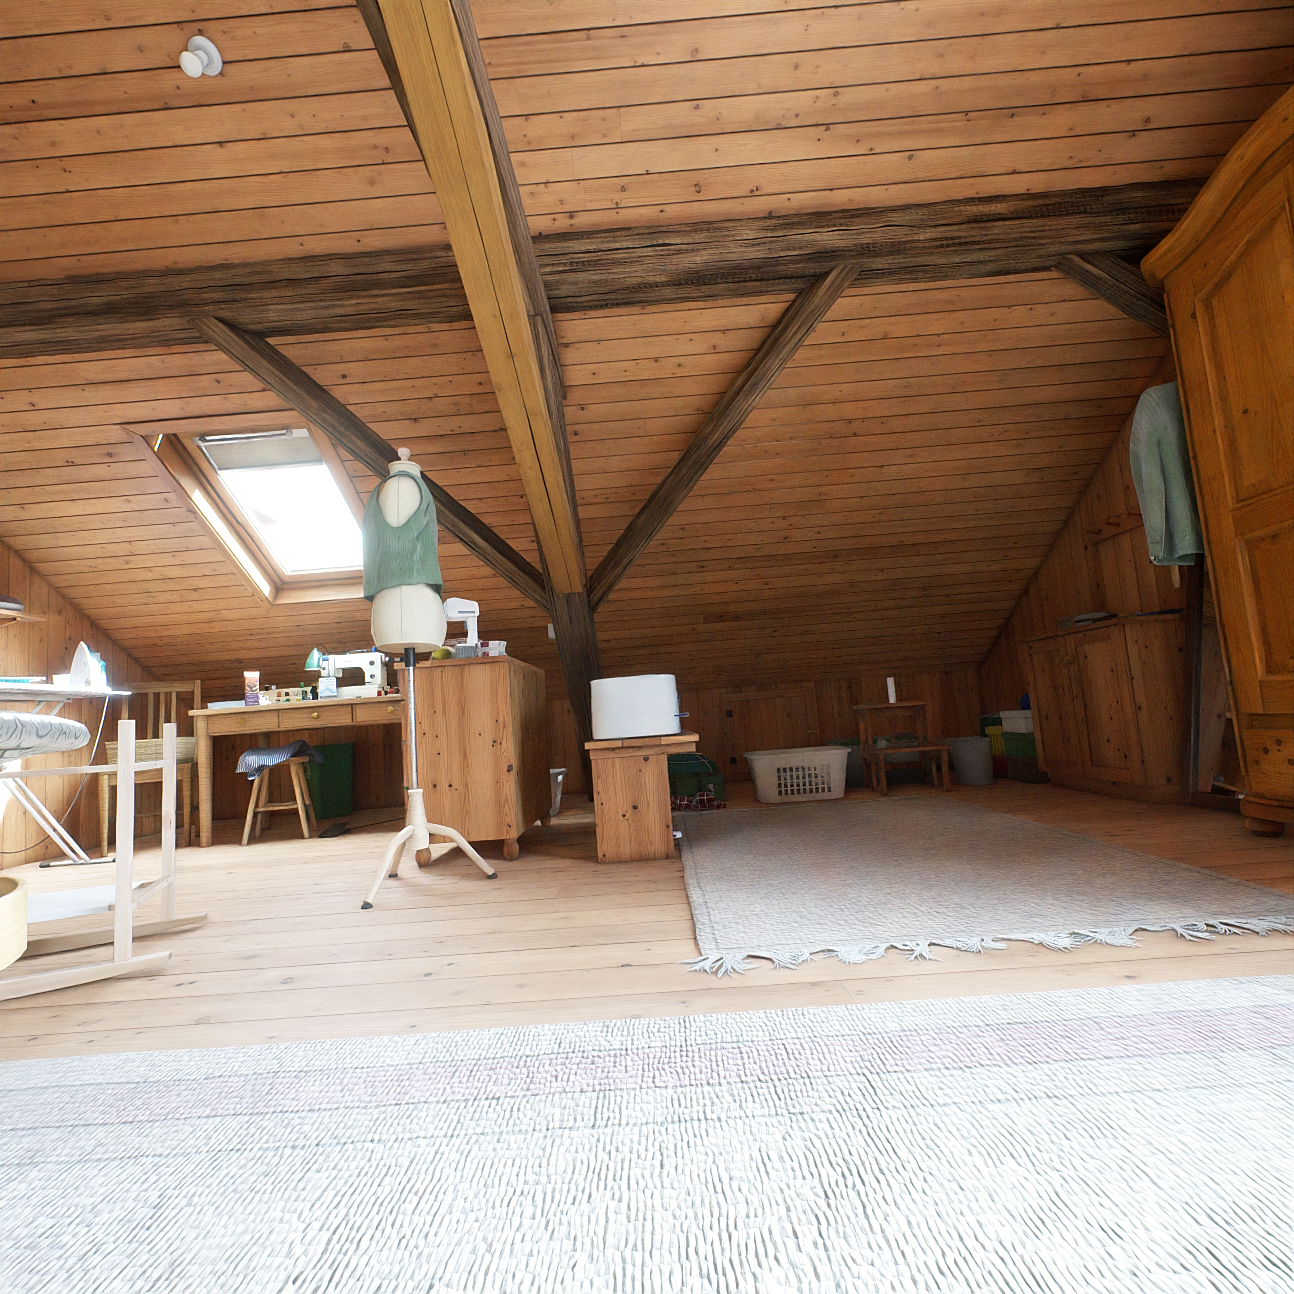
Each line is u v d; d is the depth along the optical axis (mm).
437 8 1283
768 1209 676
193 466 3242
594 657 3410
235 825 4407
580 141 2189
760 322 2701
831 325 2726
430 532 2262
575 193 2307
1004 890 1690
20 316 2421
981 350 2847
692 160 2248
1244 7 2010
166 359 2696
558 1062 1000
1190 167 2340
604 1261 626
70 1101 993
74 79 2003
